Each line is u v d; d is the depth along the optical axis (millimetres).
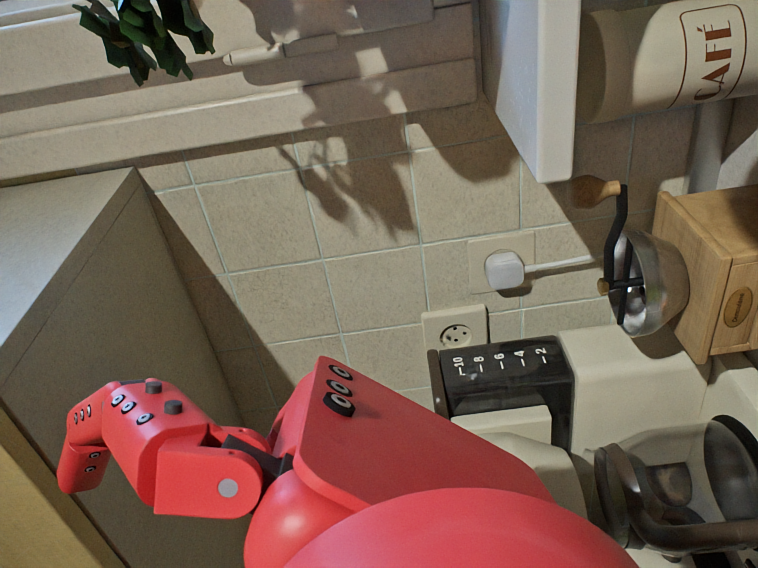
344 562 76
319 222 618
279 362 734
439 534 75
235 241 628
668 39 423
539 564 69
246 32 479
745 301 453
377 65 515
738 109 538
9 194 562
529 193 605
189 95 525
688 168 585
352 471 112
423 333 706
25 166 554
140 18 310
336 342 718
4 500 377
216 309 681
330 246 636
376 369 746
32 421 373
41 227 487
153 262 584
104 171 572
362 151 572
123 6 295
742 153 541
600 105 447
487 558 69
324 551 82
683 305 478
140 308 542
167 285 609
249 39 482
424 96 526
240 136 543
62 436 401
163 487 113
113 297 496
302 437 114
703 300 457
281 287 666
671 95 444
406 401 180
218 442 124
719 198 495
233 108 527
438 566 69
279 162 577
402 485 118
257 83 521
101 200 514
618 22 427
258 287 665
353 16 474
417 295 678
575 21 320
